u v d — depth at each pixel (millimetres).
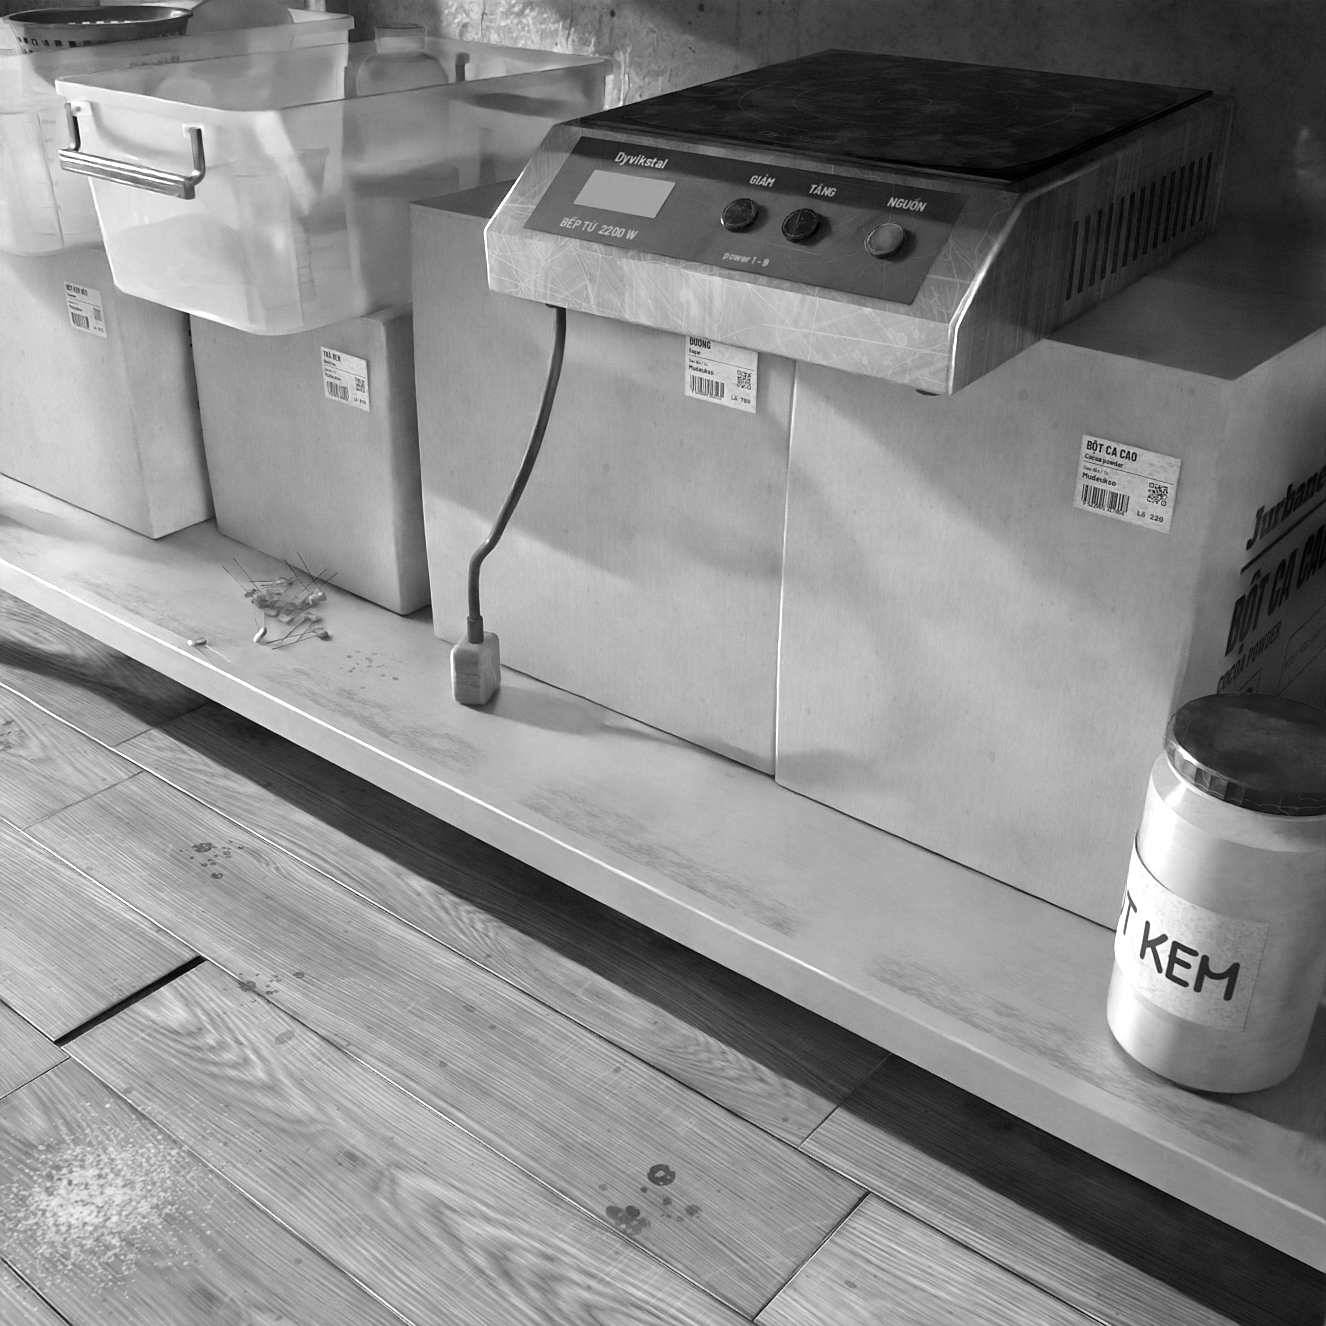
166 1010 1186
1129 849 980
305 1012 1187
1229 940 829
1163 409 861
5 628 1739
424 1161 1056
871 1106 1108
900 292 815
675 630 1175
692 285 884
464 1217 1014
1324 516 1053
